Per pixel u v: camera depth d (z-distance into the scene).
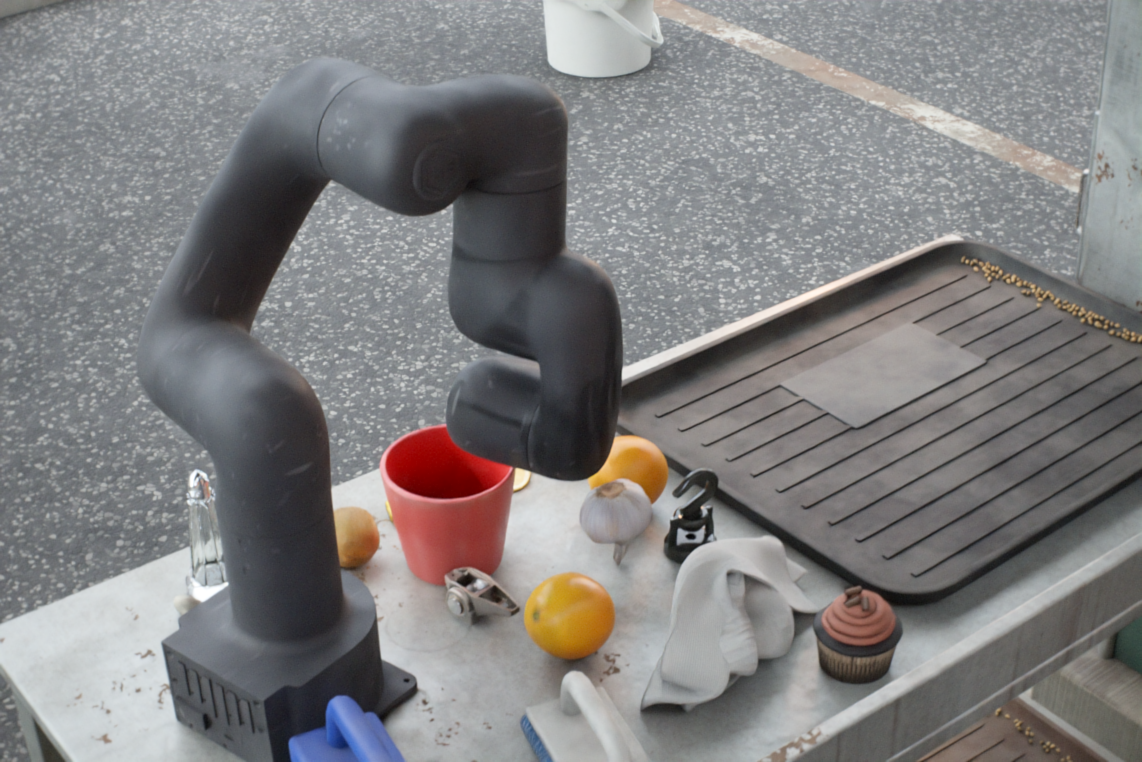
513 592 1.439
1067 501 1.520
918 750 1.285
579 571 1.461
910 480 1.549
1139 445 1.590
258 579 1.232
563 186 1.254
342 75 1.212
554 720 1.275
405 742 1.292
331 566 1.256
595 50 4.409
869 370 1.703
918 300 1.820
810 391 1.673
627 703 1.325
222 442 1.181
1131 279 1.793
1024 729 1.981
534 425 1.306
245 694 1.231
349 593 1.318
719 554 1.356
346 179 1.193
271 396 1.170
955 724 1.303
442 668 1.362
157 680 1.352
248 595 1.244
